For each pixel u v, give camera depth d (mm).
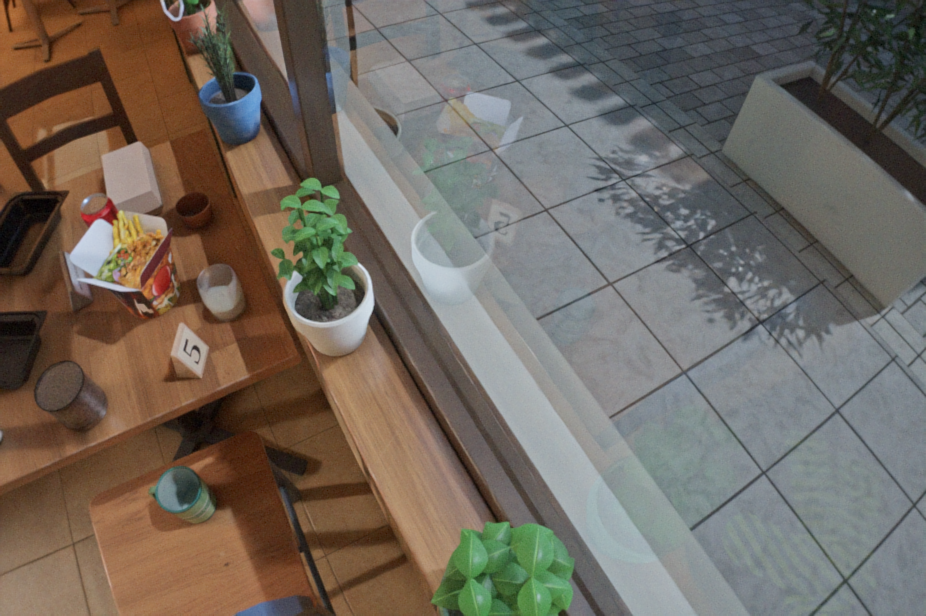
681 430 1644
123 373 869
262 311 952
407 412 661
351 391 674
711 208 2208
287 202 521
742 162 2294
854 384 1749
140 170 1063
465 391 601
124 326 922
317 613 955
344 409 660
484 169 2272
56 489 1442
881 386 1746
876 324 1903
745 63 2950
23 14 3185
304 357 1743
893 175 1812
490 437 586
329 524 1451
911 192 1764
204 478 1056
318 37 573
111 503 1010
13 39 2975
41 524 1379
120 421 821
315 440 1587
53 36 2901
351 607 1330
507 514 564
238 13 1023
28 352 833
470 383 572
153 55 2778
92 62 1277
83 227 1054
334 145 699
